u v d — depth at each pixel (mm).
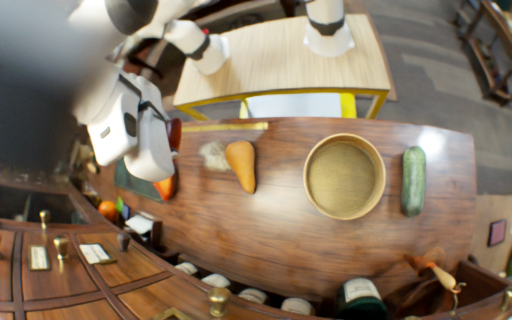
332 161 354
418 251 235
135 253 230
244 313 149
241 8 1886
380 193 264
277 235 374
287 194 382
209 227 446
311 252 337
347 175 336
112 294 116
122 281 146
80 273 118
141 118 234
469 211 181
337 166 348
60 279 86
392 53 1046
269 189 400
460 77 694
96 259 161
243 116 1351
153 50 2685
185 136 535
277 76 556
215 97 654
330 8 313
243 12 1845
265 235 385
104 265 160
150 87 283
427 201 248
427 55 876
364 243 296
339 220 327
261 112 1179
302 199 367
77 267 124
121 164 697
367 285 245
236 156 375
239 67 630
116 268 167
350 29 470
